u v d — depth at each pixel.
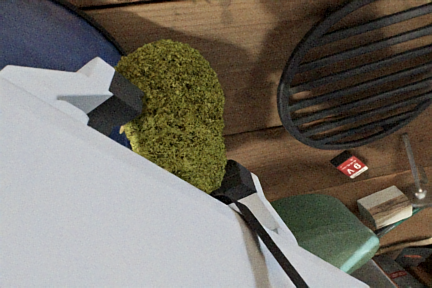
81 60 0.144
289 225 0.368
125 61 0.088
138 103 0.075
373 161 0.398
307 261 0.076
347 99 0.304
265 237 0.057
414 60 0.289
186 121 0.088
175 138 0.084
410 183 0.468
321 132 0.331
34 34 0.130
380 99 0.294
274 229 0.097
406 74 0.279
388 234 0.600
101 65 0.072
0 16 0.126
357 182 0.427
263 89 0.270
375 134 0.338
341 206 0.414
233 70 0.249
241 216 0.062
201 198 0.052
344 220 0.378
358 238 0.377
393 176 0.439
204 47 0.228
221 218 0.053
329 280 0.081
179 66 0.090
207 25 0.217
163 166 0.081
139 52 0.091
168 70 0.088
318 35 0.227
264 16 0.222
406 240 2.078
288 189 0.396
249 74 0.255
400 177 0.446
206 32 0.220
